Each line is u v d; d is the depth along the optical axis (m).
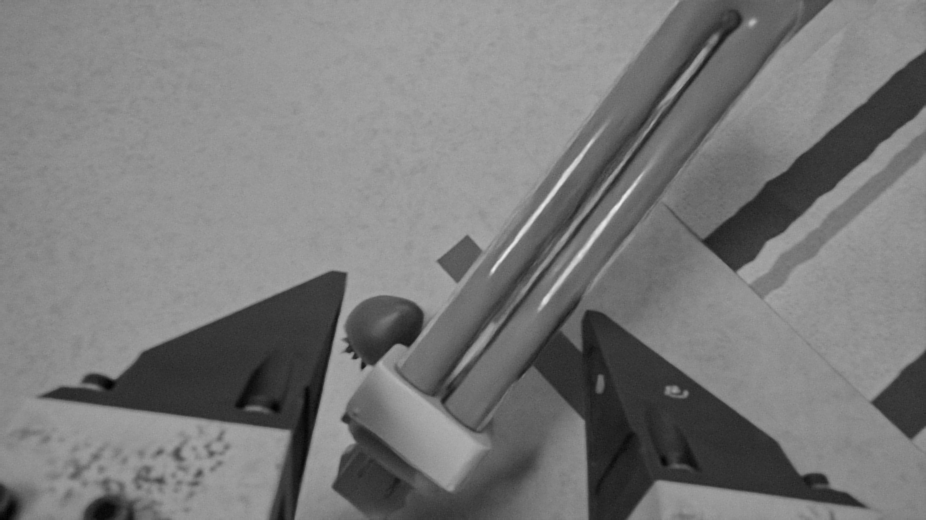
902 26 0.256
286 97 0.274
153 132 0.274
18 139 0.279
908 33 0.255
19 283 0.259
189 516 0.100
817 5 0.263
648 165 0.159
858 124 0.246
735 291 0.232
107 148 0.274
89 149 0.275
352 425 0.168
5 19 0.300
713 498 0.117
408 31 0.278
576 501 0.216
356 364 0.236
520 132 0.259
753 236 0.237
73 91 0.284
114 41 0.291
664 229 0.241
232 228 0.257
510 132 0.259
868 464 0.211
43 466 0.101
